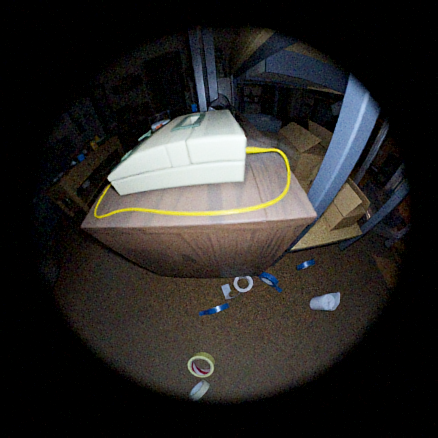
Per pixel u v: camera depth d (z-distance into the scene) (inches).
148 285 20.40
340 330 11.12
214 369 10.93
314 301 15.09
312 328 13.13
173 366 10.97
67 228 31.17
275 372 9.48
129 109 87.97
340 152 4.90
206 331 15.38
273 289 18.93
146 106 88.14
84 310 14.70
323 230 16.12
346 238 14.85
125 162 5.53
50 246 25.28
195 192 7.15
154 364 10.75
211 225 5.94
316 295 16.67
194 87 31.55
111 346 11.27
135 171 6.04
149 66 67.92
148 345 13.03
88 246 25.89
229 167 6.28
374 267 15.96
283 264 21.48
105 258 23.76
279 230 6.70
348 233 15.02
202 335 14.94
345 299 14.45
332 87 11.01
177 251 8.88
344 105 3.38
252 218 5.80
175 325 15.94
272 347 12.58
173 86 157.94
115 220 6.38
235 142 5.19
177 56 90.19
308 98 85.15
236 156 5.77
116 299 17.92
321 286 17.44
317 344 10.97
